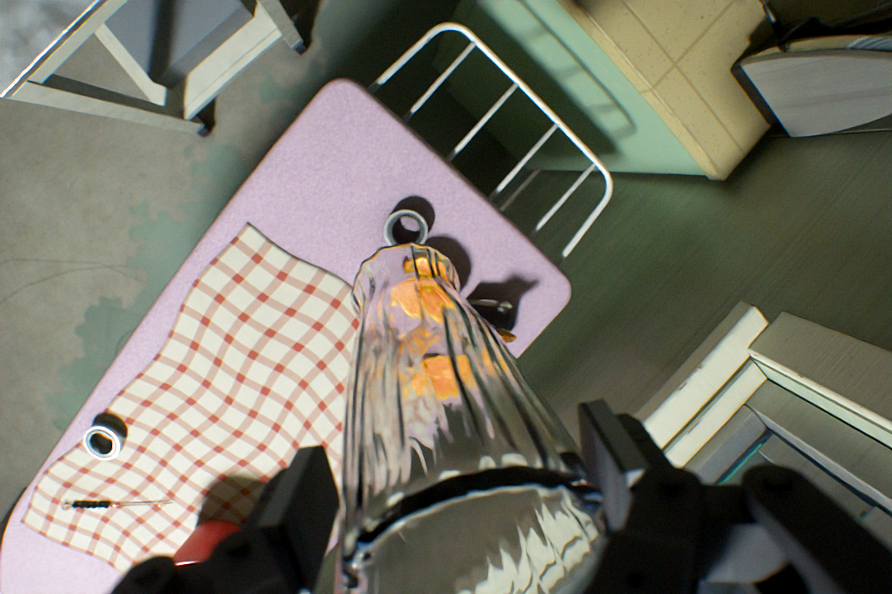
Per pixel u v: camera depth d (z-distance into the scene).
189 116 1.099
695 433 0.396
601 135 0.793
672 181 0.714
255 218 0.528
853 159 0.437
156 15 0.929
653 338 0.515
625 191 0.825
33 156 1.241
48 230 1.295
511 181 1.430
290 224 0.534
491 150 1.402
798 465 0.349
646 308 0.561
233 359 0.562
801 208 0.455
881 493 0.268
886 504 0.272
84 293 1.353
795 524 0.071
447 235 0.559
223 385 0.568
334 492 0.137
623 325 0.575
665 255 0.601
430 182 0.542
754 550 0.081
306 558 0.107
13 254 1.297
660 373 0.470
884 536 0.270
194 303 0.541
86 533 0.595
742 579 0.083
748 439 0.391
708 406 0.395
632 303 0.590
